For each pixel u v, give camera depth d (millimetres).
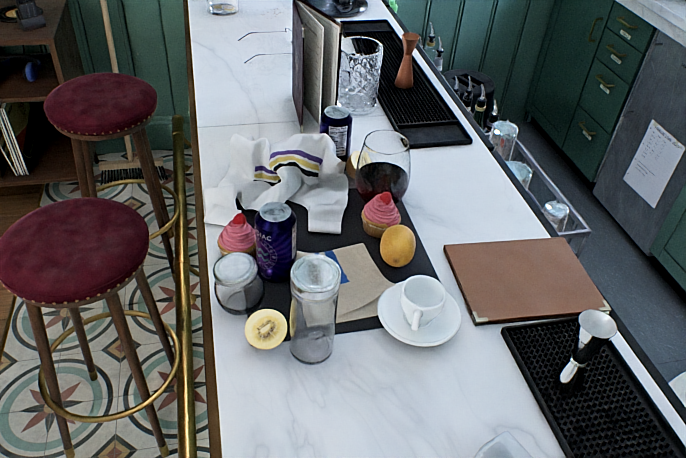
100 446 1803
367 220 987
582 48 2779
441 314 869
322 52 1148
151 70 2750
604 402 776
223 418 735
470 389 787
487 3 2891
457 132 1271
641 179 2508
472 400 775
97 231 1406
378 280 919
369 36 1620
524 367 804
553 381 789
